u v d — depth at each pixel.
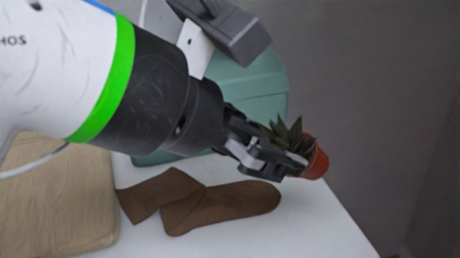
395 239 1.551
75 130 0.297
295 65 1.001
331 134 1.162
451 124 1.233
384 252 1.579
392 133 1.229
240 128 0.397
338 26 0.975
